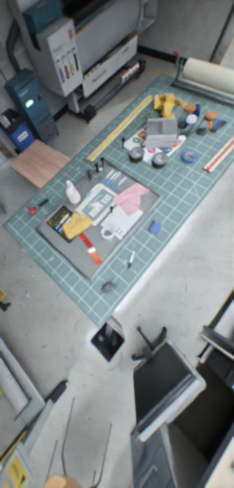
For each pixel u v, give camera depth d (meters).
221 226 1.784
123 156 1.156
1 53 1.714
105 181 1.118
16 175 2.434
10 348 1.668
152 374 0.853
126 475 1.262
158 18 2.488
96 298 0.869
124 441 1.326
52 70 1.775
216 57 2.462
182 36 2.462
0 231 2.148
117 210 1.023
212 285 1.608
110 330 1.596
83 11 1.724
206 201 1.901
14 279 1.905
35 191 2.287
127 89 2.730
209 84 1.151
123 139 1.101
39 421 1.174
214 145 1.084
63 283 0.919
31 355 1.622
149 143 1.111
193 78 1.185
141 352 1.507
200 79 1.160
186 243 1.775
